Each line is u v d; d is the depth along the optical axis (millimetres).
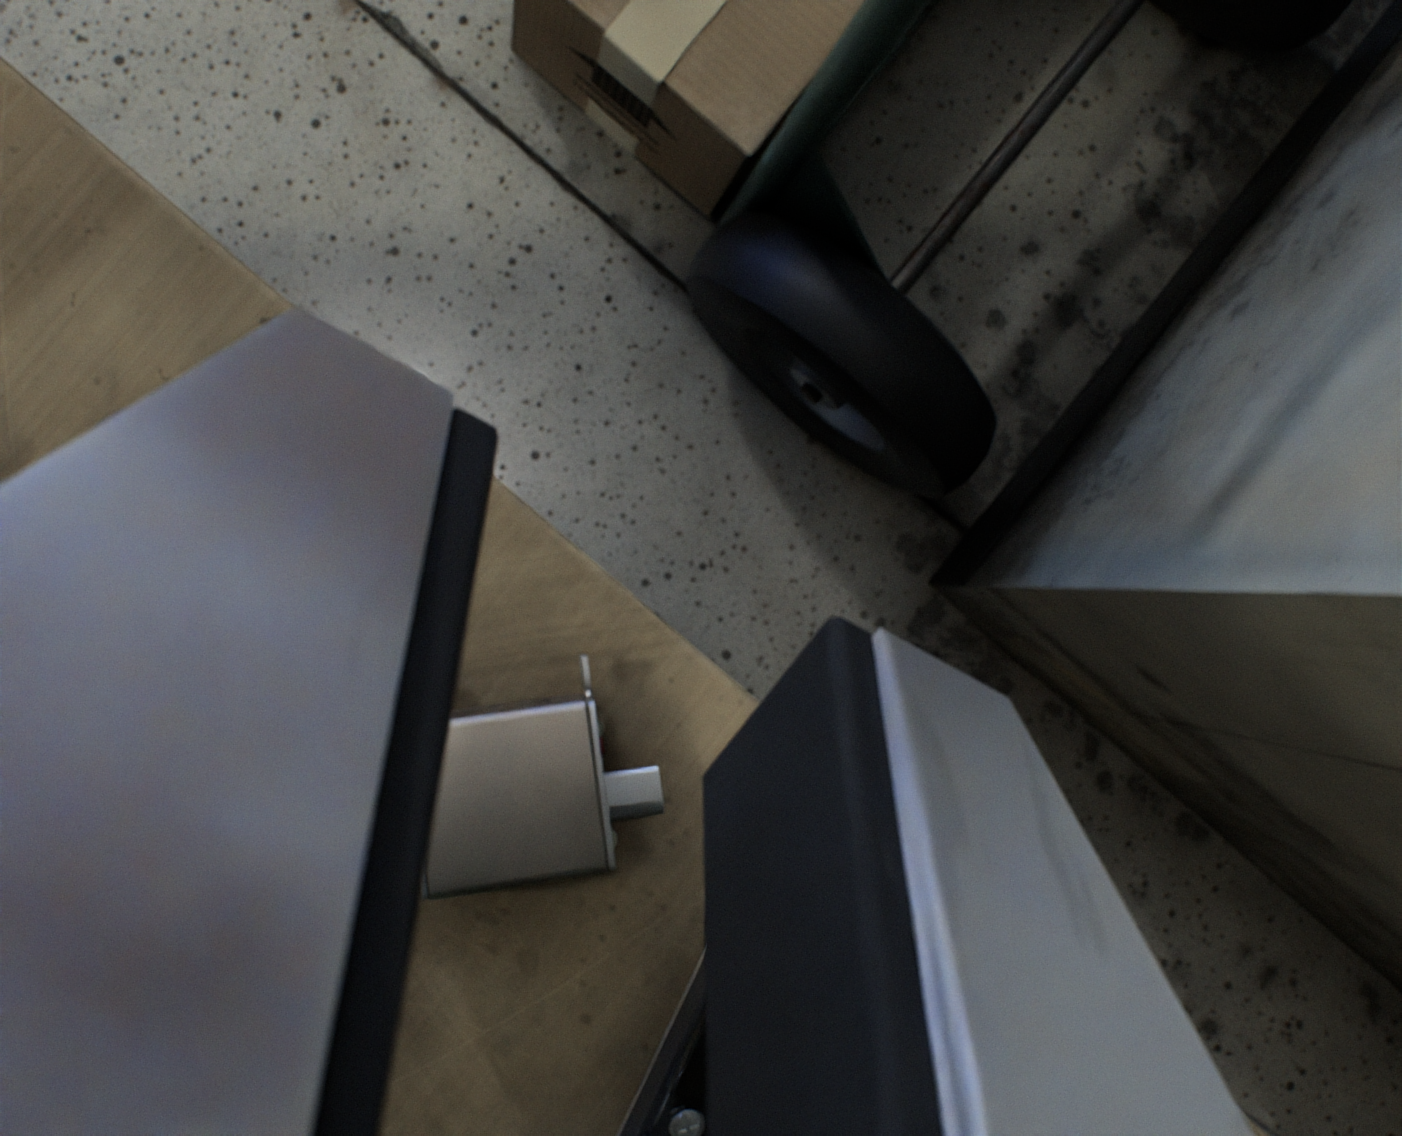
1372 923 1373
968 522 1501
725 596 1476
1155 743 1381
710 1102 58
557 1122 512
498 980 510
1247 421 1074
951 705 67
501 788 481
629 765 514
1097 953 59
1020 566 1290
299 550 51
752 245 1271
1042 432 1509
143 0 1421
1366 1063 1542
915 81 1497
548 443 1459
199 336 500
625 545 1466
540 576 511
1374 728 924
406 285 1445
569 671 512
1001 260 1505
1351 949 1539
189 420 53
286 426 55
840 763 61
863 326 1233
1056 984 56
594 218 1464
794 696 67
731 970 61
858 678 65
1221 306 1325
